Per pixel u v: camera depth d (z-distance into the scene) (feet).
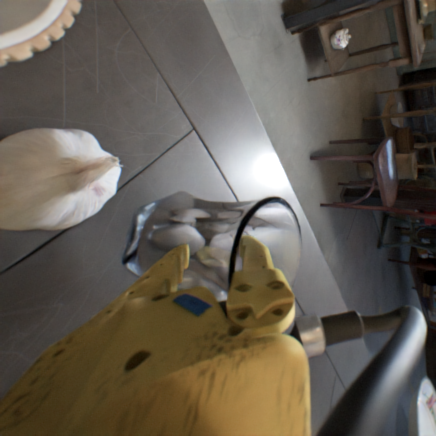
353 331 0.331
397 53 13.526
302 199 6.019
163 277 0.403
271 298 0.283
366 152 9.675
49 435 0.210
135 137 0.688
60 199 0.458
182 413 0.217
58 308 0.574
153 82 0.734
